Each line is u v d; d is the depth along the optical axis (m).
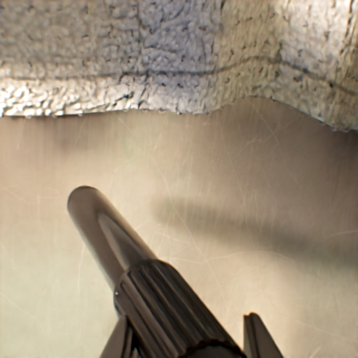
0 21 0.218
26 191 0.248
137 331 0.114
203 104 0.213
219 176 0.261
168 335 0.104
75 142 0.244
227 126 0.253
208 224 0.268
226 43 0.206
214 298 0.282
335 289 0.292
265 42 0.223
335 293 0.293
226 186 0.263
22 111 0.232
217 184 0.262
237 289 0.283
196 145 0.254
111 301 0.273
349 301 0.296
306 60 0.221
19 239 0.255
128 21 0.223
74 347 0.278
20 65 0.225
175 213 0.263
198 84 0.211
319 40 0.217
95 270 0.266
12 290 0.263
